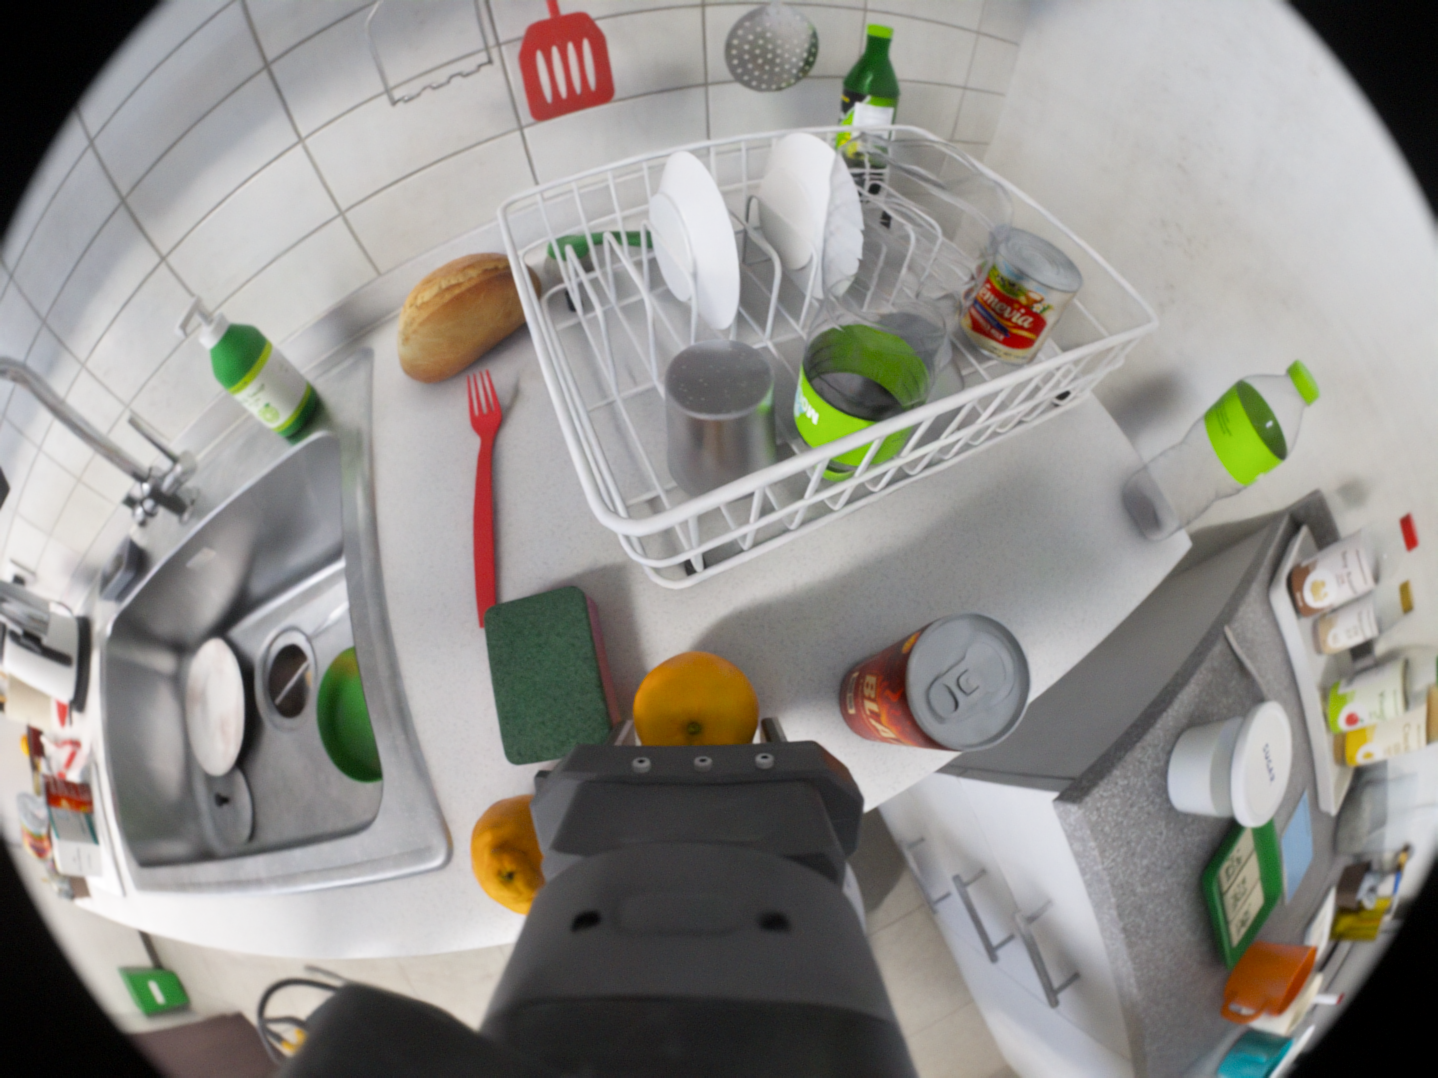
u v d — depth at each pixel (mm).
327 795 393
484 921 211
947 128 476
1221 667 251
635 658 278
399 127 255
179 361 269
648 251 426
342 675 413
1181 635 346
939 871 623
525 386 361
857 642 279
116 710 245
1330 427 215
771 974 54
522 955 62
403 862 219
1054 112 375
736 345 240
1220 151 192
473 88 259
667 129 389
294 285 320
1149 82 211
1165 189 304
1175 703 246
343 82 179
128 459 224
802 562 299
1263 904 138
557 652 248
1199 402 416
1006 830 366
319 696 384
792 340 371
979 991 605
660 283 404
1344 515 218
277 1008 540
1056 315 280
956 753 250
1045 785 297
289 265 298
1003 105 440
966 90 412
